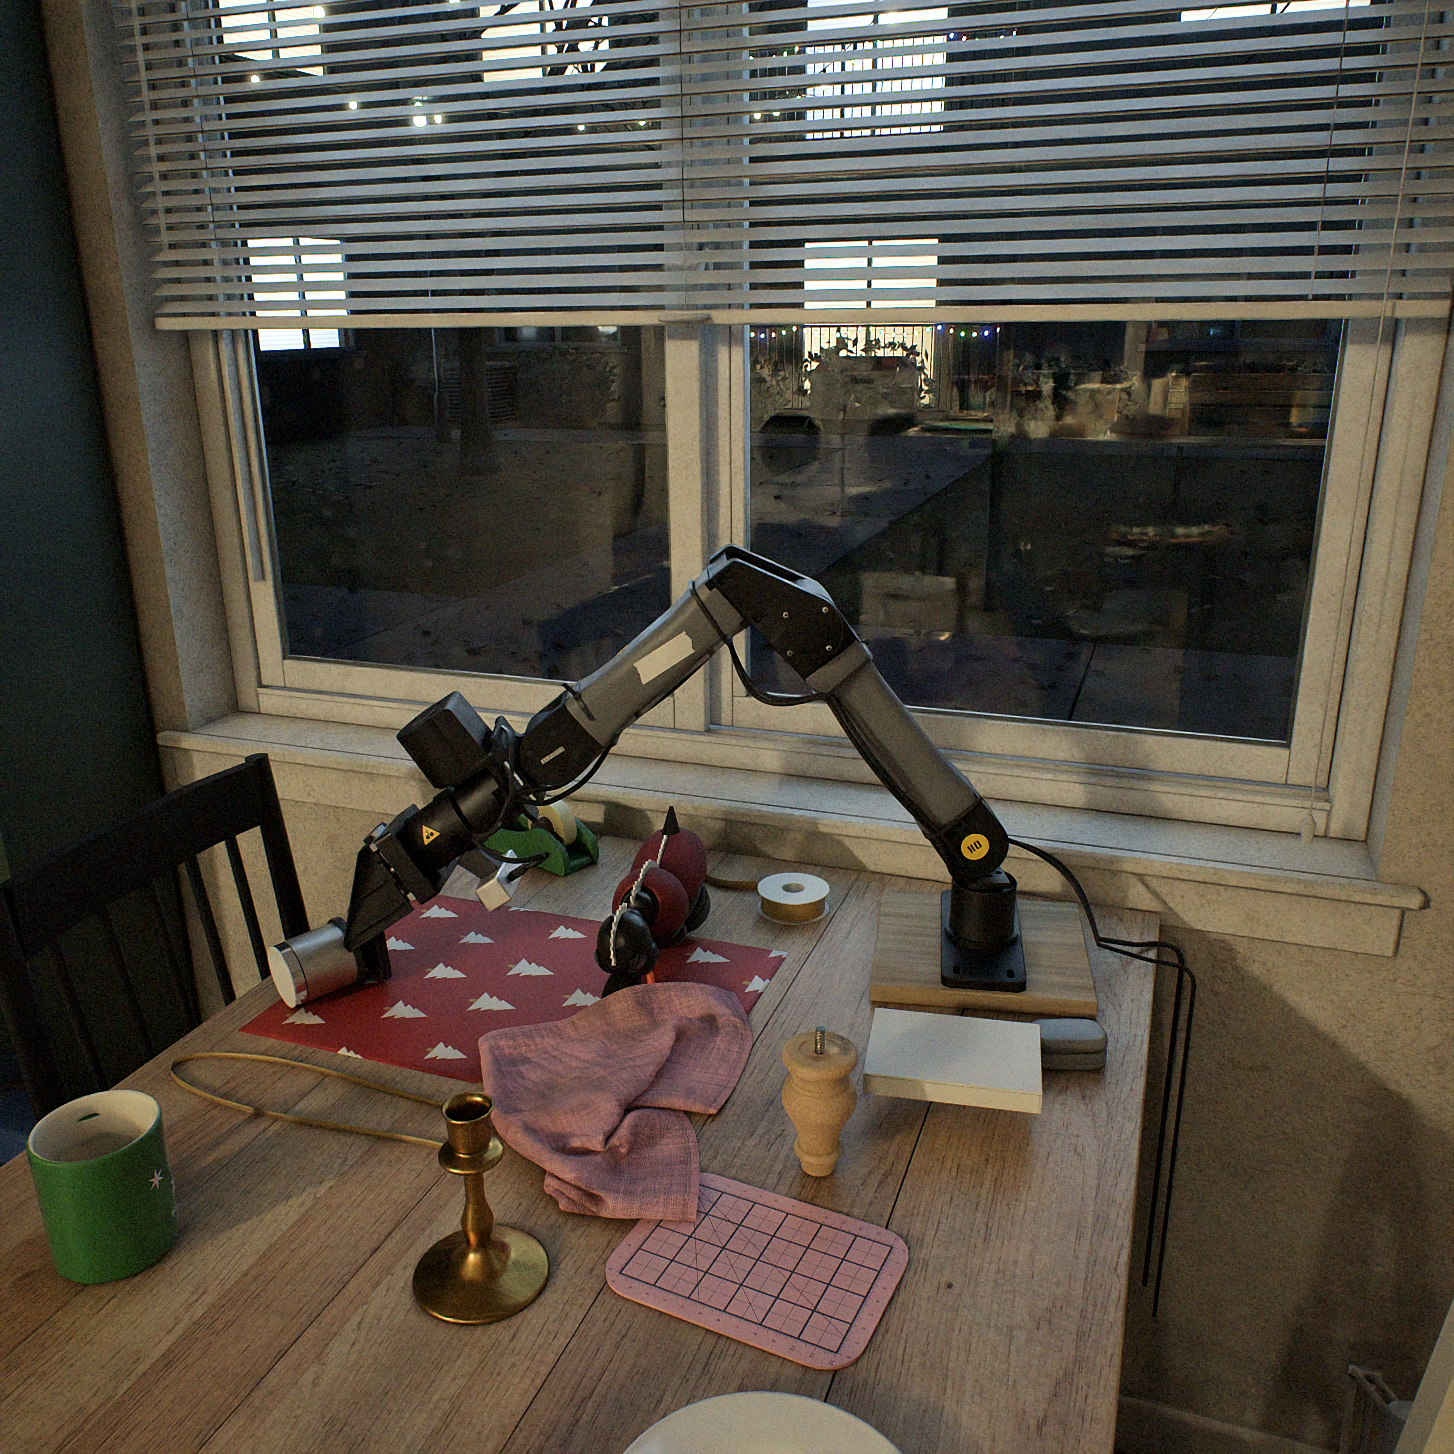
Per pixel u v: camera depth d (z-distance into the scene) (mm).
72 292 1594
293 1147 969
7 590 1549
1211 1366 1508
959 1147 959
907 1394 741
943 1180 923
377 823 1712
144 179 1614
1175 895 1342
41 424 1571
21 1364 771
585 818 1577
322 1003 1171
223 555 1795
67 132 1559
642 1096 1008
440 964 1238
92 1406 741
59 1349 782
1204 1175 1438
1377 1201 1375
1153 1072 1422
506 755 1125
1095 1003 1122
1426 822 1242
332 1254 858
